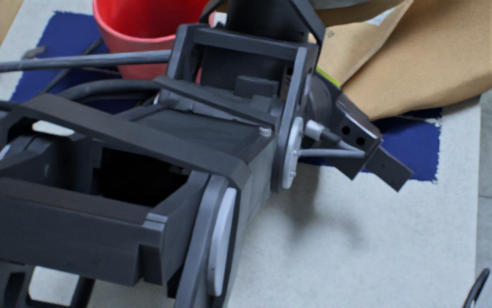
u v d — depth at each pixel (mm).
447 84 743
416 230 694
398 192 651
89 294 372
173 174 439
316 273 666
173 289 277
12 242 236
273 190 464
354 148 578
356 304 651
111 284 654
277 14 522
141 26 788
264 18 522
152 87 419
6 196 236
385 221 698
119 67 742
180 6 778
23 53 793
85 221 232
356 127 613
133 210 244
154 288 653
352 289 659
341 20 1126
